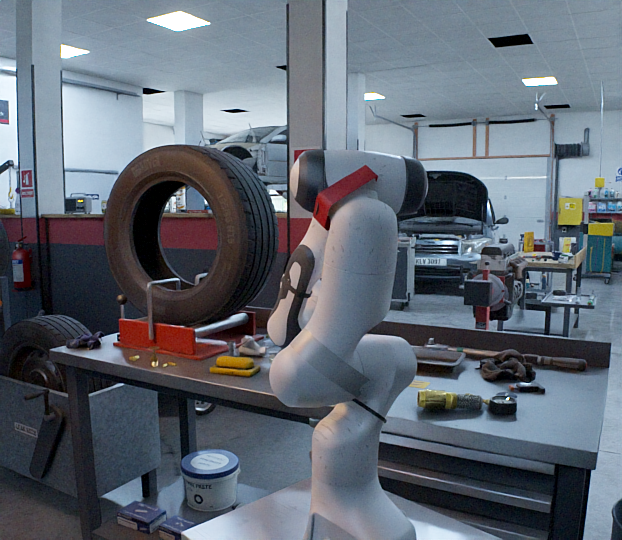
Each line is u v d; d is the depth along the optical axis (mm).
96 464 2154
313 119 3373
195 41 8121
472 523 1183
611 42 7883
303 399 854
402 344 943
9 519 2250
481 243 8139
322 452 910
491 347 1748
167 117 14993
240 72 10092
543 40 7937
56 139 4900
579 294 3393
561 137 14108
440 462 1239
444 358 1691
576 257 4804
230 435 3197
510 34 7708
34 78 4650
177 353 1739
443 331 1820
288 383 848
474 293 3359
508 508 1174
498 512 1186
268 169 9908
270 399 1394
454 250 8075
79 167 10004
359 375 873
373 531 872
